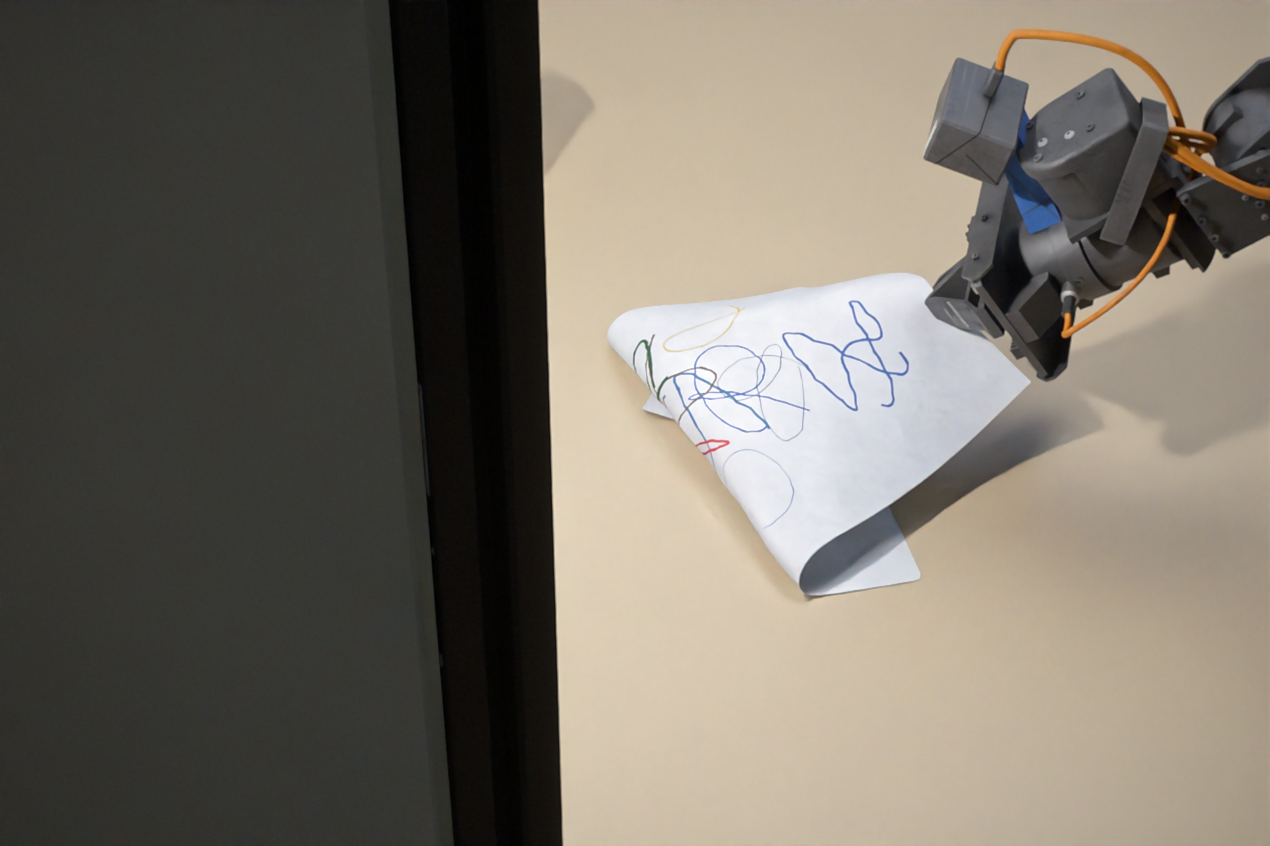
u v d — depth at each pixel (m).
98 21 0.569
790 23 1.850
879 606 1.340
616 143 1.715
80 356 0.687
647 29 1.842
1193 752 1.253
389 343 0.521
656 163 1.694
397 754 0.628
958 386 1.417
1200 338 1.535
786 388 1.411
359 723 0.640
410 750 0.619
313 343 0.553
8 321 0.725
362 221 0.505
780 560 1.348
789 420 1.398
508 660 0.620
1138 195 1.278
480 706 0.614
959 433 1.406
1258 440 1.455
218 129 0.542
